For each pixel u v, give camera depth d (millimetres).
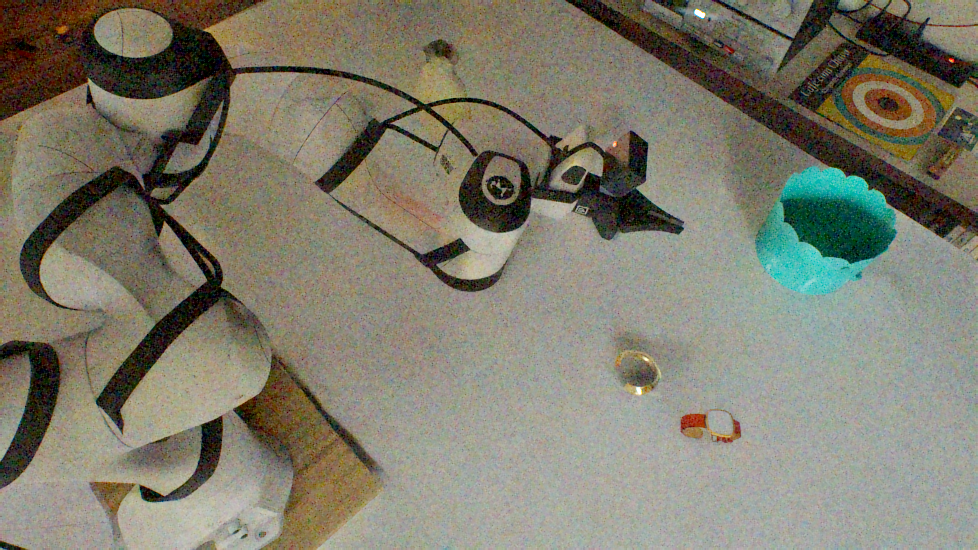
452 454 868
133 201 589
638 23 1672
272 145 705
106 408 482
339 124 695
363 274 1023
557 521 827
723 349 978
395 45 1343
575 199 765
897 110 1520
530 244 1072
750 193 1159
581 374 944
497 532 816
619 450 883
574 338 977
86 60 587
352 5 1413
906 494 868
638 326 994
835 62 1610
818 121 1494
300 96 680
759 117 1615
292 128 682
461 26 1390
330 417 889
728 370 959
